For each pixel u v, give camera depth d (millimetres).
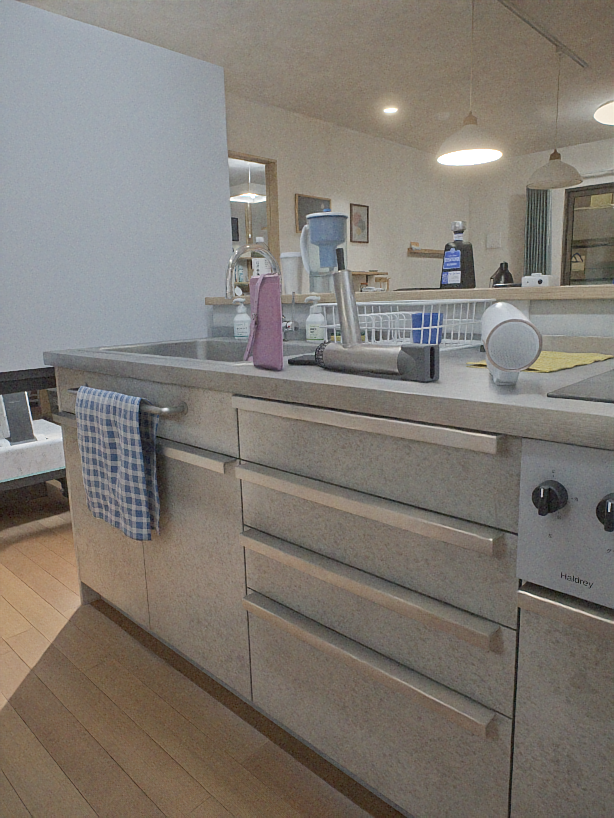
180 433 1317
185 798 1145
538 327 1326
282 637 1170
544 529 725
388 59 3450
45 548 2338
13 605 1900
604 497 655
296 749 1263
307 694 1142
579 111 4554
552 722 782
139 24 2922
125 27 2950
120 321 1953
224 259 2230
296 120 4425
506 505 780
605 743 735
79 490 1762
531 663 790
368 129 4908
